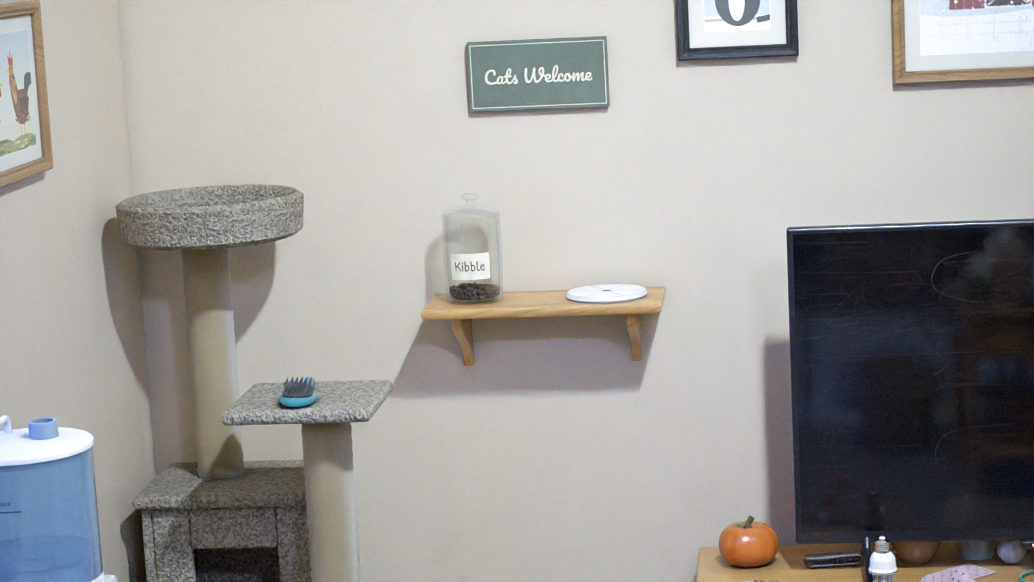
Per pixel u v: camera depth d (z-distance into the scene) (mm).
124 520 4118
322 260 4229
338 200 4206
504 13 4112
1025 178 4063
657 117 4115
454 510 4285
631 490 4241
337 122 4180
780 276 4141
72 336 3847
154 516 4045
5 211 3529
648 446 4223
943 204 4087
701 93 4099
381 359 4249
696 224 4141
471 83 4122
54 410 3738
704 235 4143
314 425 3816
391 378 4254
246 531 4031
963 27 4018
